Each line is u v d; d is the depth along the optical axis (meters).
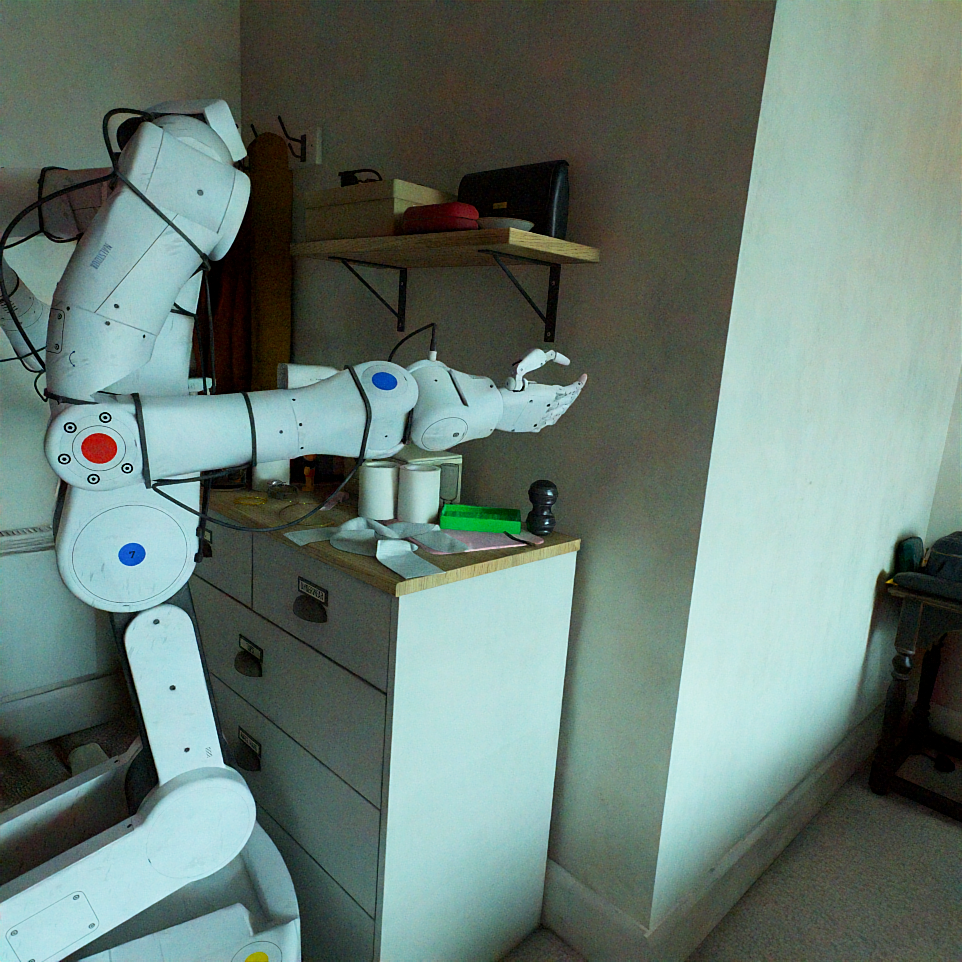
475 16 1.445
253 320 1.991
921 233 1.715
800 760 1.842
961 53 1.655
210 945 0.975
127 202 0.658
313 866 1.305
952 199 1.833
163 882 0.995
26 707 1.995
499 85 1.418
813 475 1.525
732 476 1.248
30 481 1.910
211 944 0.977
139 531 0.884
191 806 0.993
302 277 1.974
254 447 0.766
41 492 1.933
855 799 2.053
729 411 1.192
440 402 0.853
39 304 1.296
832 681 1.914
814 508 1.568
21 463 1.888
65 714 2.072
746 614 1.410
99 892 0.951
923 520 2.286
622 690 1.346
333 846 1.250
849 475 1.692
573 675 1.426
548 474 1.422
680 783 1.337
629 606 1.316
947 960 1.528
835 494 1.648
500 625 1.235
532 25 1.349
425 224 1.275
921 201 1.669
